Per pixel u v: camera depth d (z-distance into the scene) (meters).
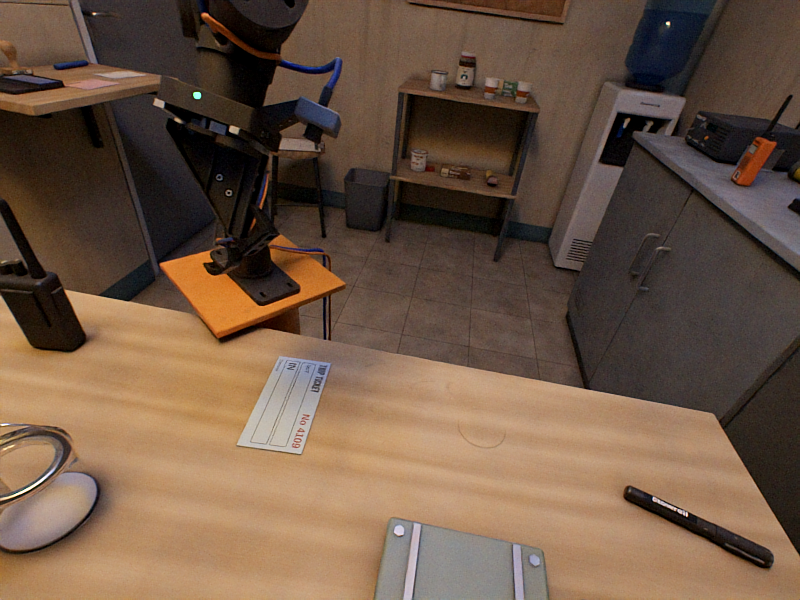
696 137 1.400
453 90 2.137
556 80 2.220
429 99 2.368
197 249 2.208
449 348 1.791
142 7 1.711
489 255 2.530
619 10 2.020
